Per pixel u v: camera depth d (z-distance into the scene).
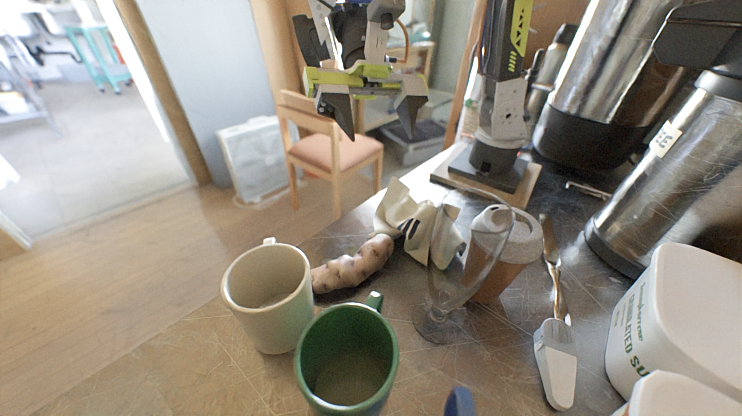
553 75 0.880
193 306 1.265
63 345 1.107
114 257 1.468
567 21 0.954
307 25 0.375
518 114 0.487
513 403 0.263
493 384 0.275
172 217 1.738
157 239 1.584
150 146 2.473
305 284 0.255
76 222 1.665
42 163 2.172
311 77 0.341
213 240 1.597
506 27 0.397
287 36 1.941
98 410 0.245
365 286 0.360
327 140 1.630
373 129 3.005
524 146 0.731
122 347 1.111
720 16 0.279
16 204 1.772
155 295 1.301
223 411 0.248
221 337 0.300
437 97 3.454
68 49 4.017
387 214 0.445
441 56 3.312
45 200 1.816
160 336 0.298
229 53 1.706
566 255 0.421
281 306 0.235
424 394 0.266
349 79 0.365
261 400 0.256
